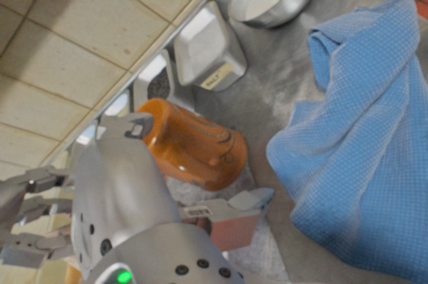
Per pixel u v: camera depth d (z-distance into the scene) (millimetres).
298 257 280
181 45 539
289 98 374
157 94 551
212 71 436
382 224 241
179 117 324
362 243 244
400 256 224
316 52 295
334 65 251
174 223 129
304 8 429
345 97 239
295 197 292
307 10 423
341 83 242
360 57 230
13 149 796
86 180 155
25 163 844
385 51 225
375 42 226
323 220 230
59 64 631
